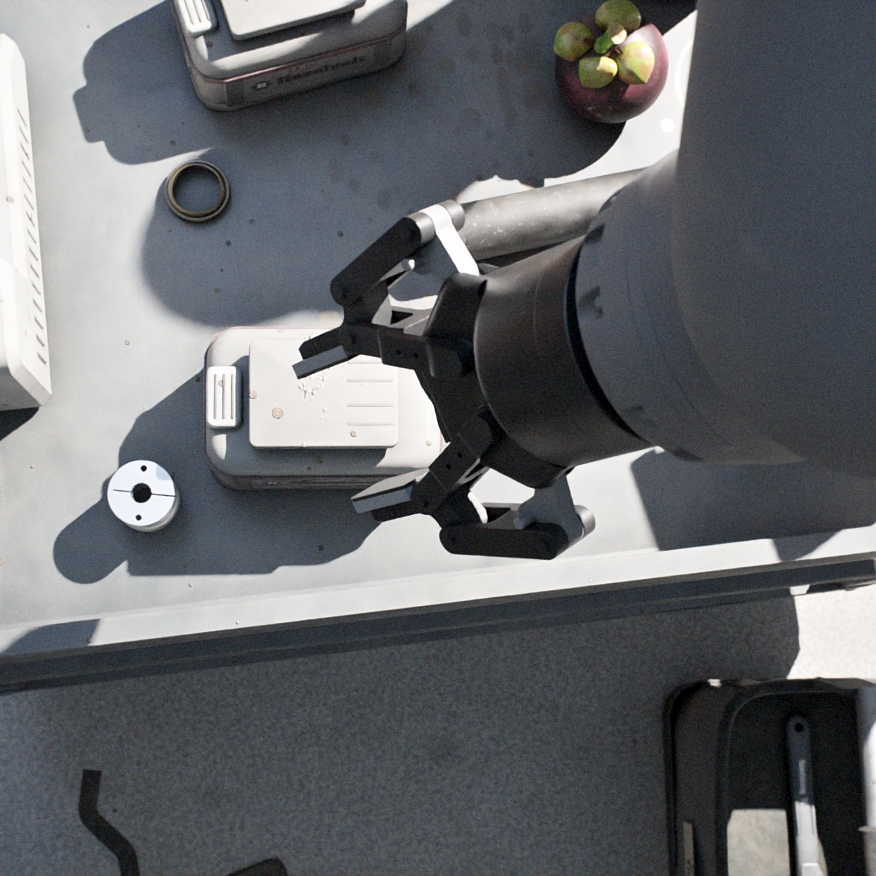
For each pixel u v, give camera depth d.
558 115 0.789
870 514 0.764
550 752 1.518
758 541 0.711
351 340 0.557
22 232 0.702
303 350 0.589
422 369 0.532
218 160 0.769
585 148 0.787
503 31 0.795
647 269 0.411
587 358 0.458
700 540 0.754
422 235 0.514
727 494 0.760
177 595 0.728
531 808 1.507
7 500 0.729
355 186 0.772
